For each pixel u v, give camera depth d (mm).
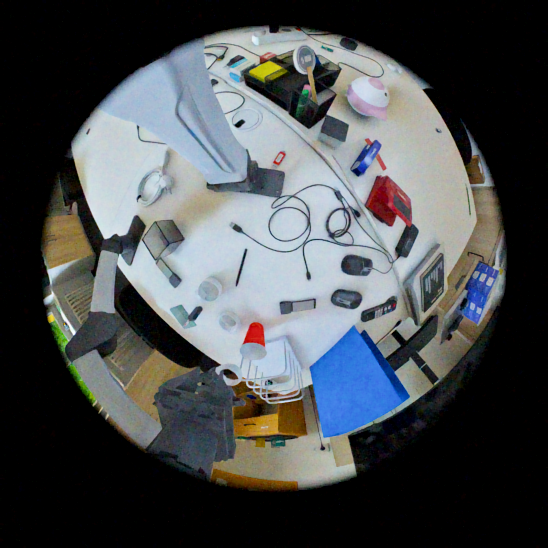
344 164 298
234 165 157
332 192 343
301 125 276
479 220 399
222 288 417
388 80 178
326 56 172
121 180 314
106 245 242
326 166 323
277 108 260
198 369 166
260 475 374
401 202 250
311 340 476
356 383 294
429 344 610
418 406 257
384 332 484
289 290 417
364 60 154
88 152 237
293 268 399
